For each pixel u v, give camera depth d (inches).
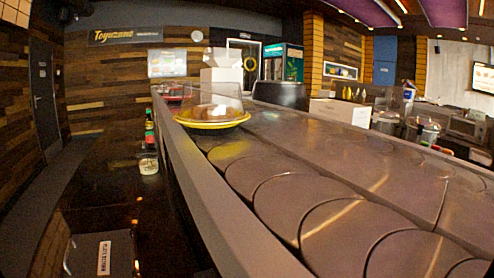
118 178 28.56
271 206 5.77
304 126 15.90
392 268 2.83
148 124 57.72
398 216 4.55
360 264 3.23
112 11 113.73
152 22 133.59
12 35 37.32
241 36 175.38
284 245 4.43
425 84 149.79
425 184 5.75
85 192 22.90
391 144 11.41
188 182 7.72
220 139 12.17
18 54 45.81
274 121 16.74
